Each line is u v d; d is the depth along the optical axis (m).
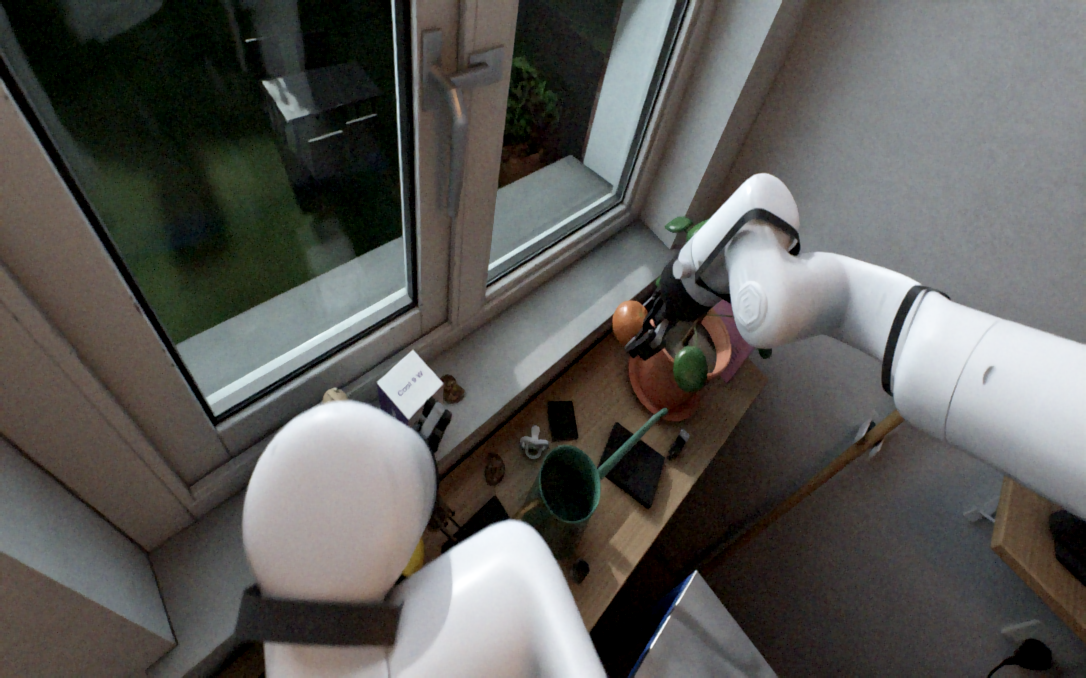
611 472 0.826
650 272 0.987
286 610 0.172
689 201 0.963
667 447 0.900
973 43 0.691
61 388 0.363
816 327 0.467
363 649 0.182
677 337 0.890
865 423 1.003
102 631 0.403
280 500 0.179
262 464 0.184
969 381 0.315
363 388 0.661
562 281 0.912
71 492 0.423
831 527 1.180
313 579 0.177
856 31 0.790
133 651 0.450
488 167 0.587
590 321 0.875
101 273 0.352
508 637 0.187
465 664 0.182
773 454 1.237
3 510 0.315
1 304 0.307
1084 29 0.610
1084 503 0.274
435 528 0.437
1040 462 0.286
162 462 0.476
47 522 0.361
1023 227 0.720
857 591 1.190
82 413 0.386
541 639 0.183
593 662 0.176
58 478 0.403
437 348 0.747
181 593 0.519
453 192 0.504
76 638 0.385
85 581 0.376
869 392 0.988
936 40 0.720
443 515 0.440
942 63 0.724
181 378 0.455
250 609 0.172
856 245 0.907
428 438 0.375
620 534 0.788
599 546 0.769
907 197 0.818
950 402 0.325
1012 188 0.714
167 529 0.533
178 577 0.526
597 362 0.968
